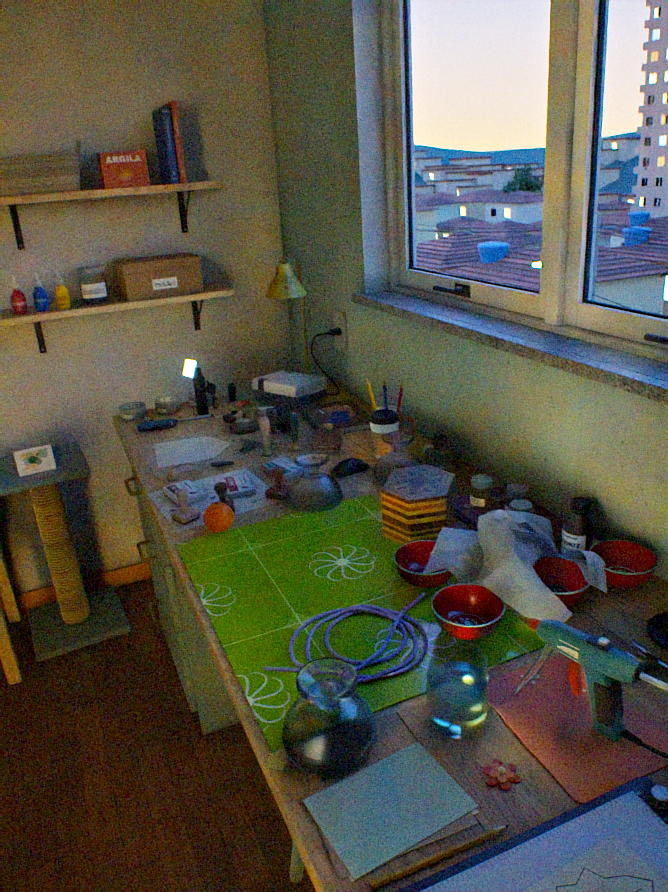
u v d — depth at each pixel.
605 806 0.663
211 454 1.616
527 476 1.330
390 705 0.822
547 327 1.297
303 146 1.999
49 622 2.256
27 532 2.295
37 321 1.914
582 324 1.232
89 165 2.014
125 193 1.900
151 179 2.098
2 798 1.620
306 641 0.937
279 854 1.450
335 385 2.036
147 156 2.072
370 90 1.651
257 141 2.191
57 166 1.824
